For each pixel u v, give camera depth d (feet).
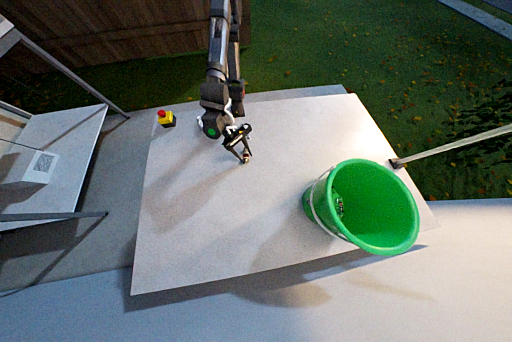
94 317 1.403
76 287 2.412
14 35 2.372
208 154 1.844
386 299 0.950
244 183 1.691
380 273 1.244
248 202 1.602
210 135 1.131
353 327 0.808
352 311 0.920
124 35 6.013
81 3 4.891
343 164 1.024
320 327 0.857
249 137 1.958
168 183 1.680
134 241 3.440
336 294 1.115
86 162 3.474
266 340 0.845
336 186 1.581
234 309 1.187
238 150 1.872
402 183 0.968
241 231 1.478
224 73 0.967
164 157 1.822
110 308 1.531
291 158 1.833
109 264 3.225
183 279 1.297
